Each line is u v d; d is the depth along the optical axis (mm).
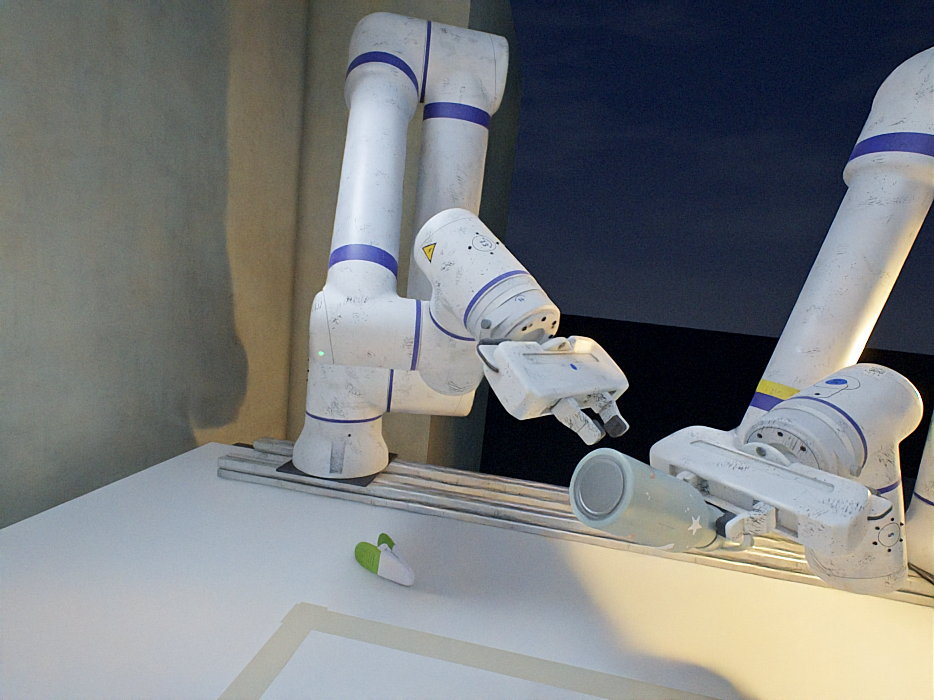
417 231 949
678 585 790
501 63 874
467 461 2714
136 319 1113
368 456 978
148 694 493
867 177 676
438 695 528
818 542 406
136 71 1034
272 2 1434
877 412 516
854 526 396
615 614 699
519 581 754
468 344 629
